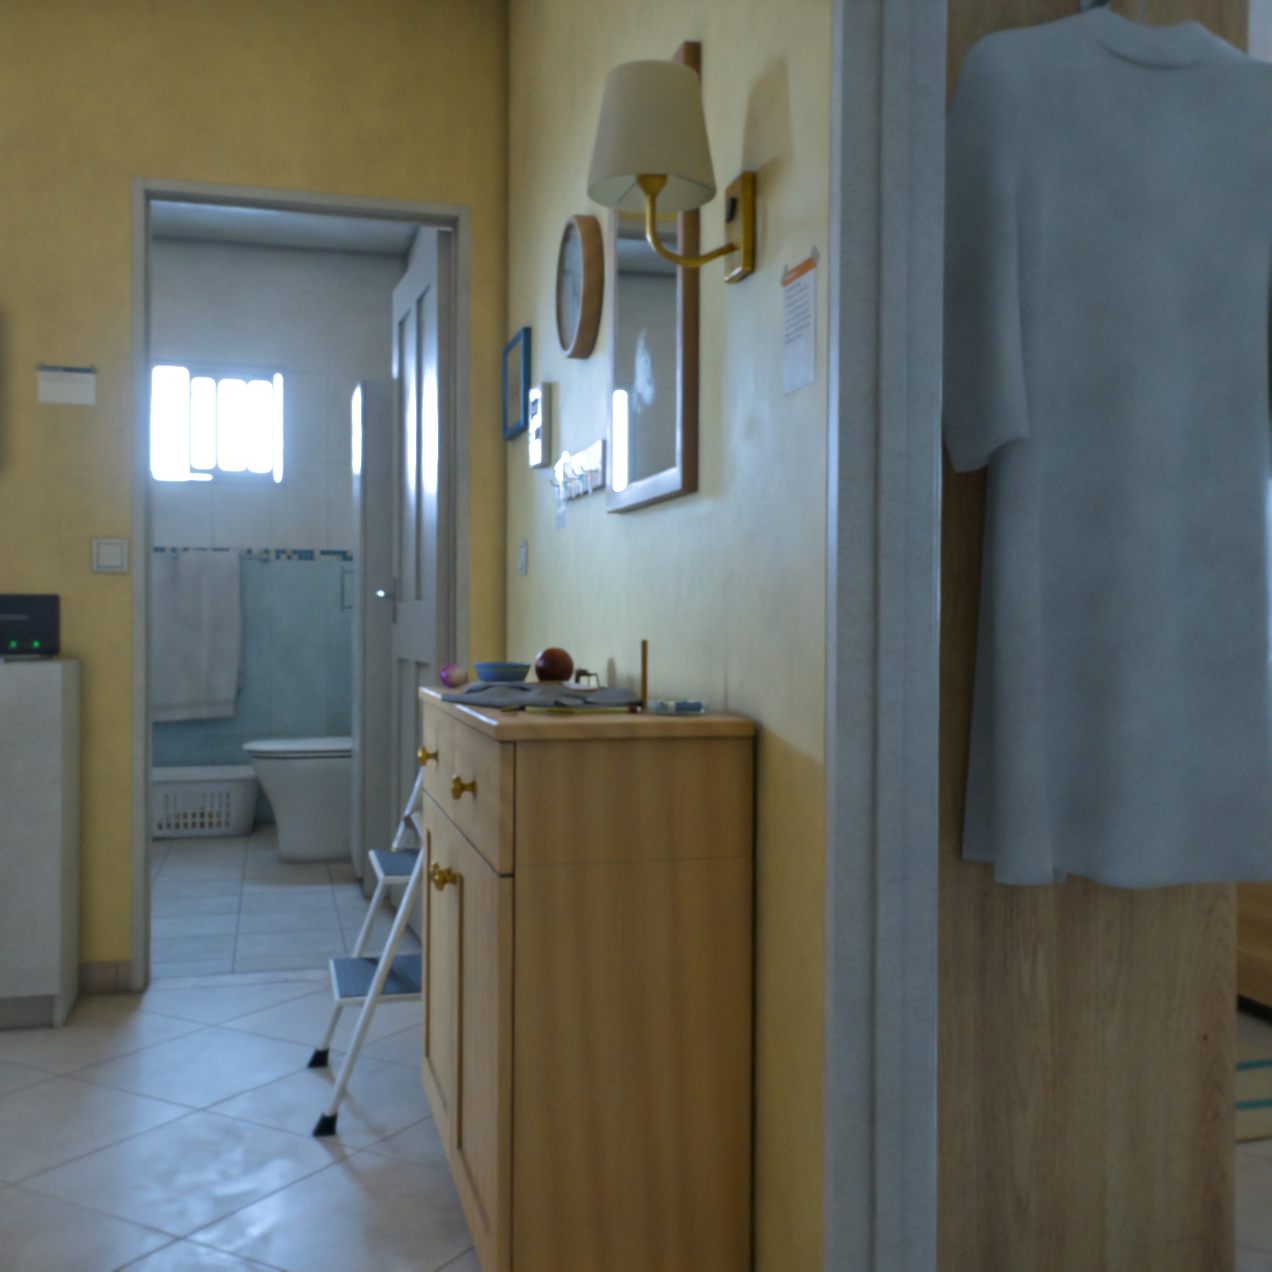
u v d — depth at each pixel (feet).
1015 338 5.576
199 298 20.657
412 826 9.770
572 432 9.600
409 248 21.025
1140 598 5.812
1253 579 5.927
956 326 5.824
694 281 6.754
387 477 15.423
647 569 7.667
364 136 11.947
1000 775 5.765
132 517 11.504
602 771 5.723
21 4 11.240
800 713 5.438
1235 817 5.943
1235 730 5.948
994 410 5.559
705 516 6.640
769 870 5.773
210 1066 9.652
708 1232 5.869
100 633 11.449
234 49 11.664
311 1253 6.835
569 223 9.073
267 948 13.075
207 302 20.687
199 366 20.685
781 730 5.640
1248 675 5.925
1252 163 5.987
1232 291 5.968
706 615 6.620
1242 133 5.984
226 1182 7.686
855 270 5.102
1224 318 5.969
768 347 5.802
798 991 5.453
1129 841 5.837
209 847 18.774
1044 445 5.872
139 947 11.565
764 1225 5.826
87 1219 7.220
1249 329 5.965
